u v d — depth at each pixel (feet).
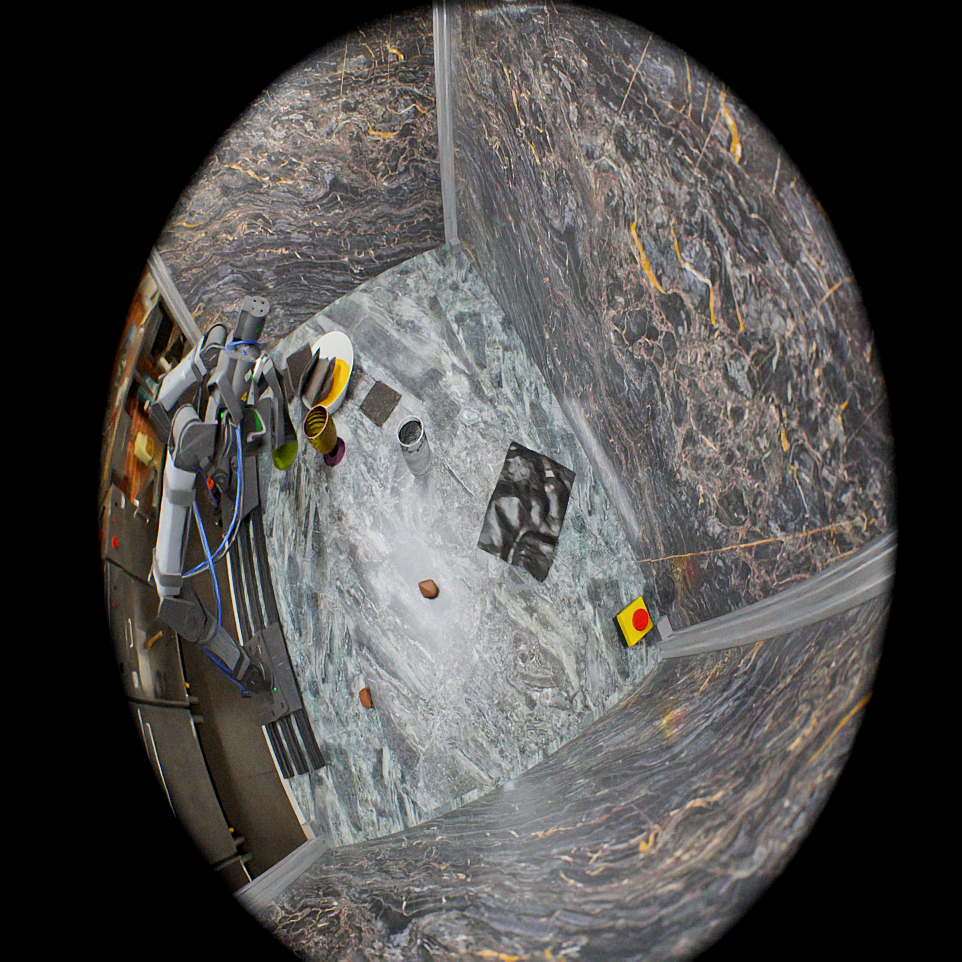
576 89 0.959
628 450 2.213
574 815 1.192
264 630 2.211
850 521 0.602
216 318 2.249
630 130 0.902
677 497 1.849
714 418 1.338
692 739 1.076
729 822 0.494
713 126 0.518
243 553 2.405
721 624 1.571
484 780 2.101
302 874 1.229
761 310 0.815
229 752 3.678
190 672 3.998
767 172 0.434
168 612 0.859
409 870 1.250
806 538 0.897
